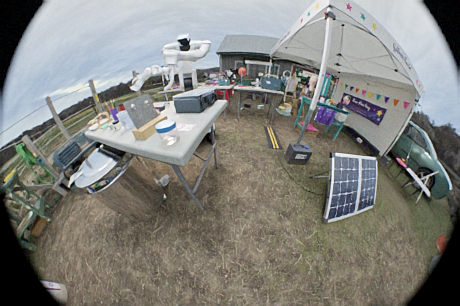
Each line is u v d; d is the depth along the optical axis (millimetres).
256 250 478
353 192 546
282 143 1536
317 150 1401
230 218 680
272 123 2164
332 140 1701
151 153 233
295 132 1874
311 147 1465
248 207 757
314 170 1063
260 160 1221
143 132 253
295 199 788
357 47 792
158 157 237
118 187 306
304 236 506
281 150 1389
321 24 757
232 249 488
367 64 880
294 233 543
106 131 325
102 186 229
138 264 253
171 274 282
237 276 332
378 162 1021
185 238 518
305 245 446
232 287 268
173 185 881
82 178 173
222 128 1878
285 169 1096
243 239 548
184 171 1039
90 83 660
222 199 813
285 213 692
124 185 340
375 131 1195
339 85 2377
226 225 633
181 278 277
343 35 869
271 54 2406
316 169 1074
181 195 807
